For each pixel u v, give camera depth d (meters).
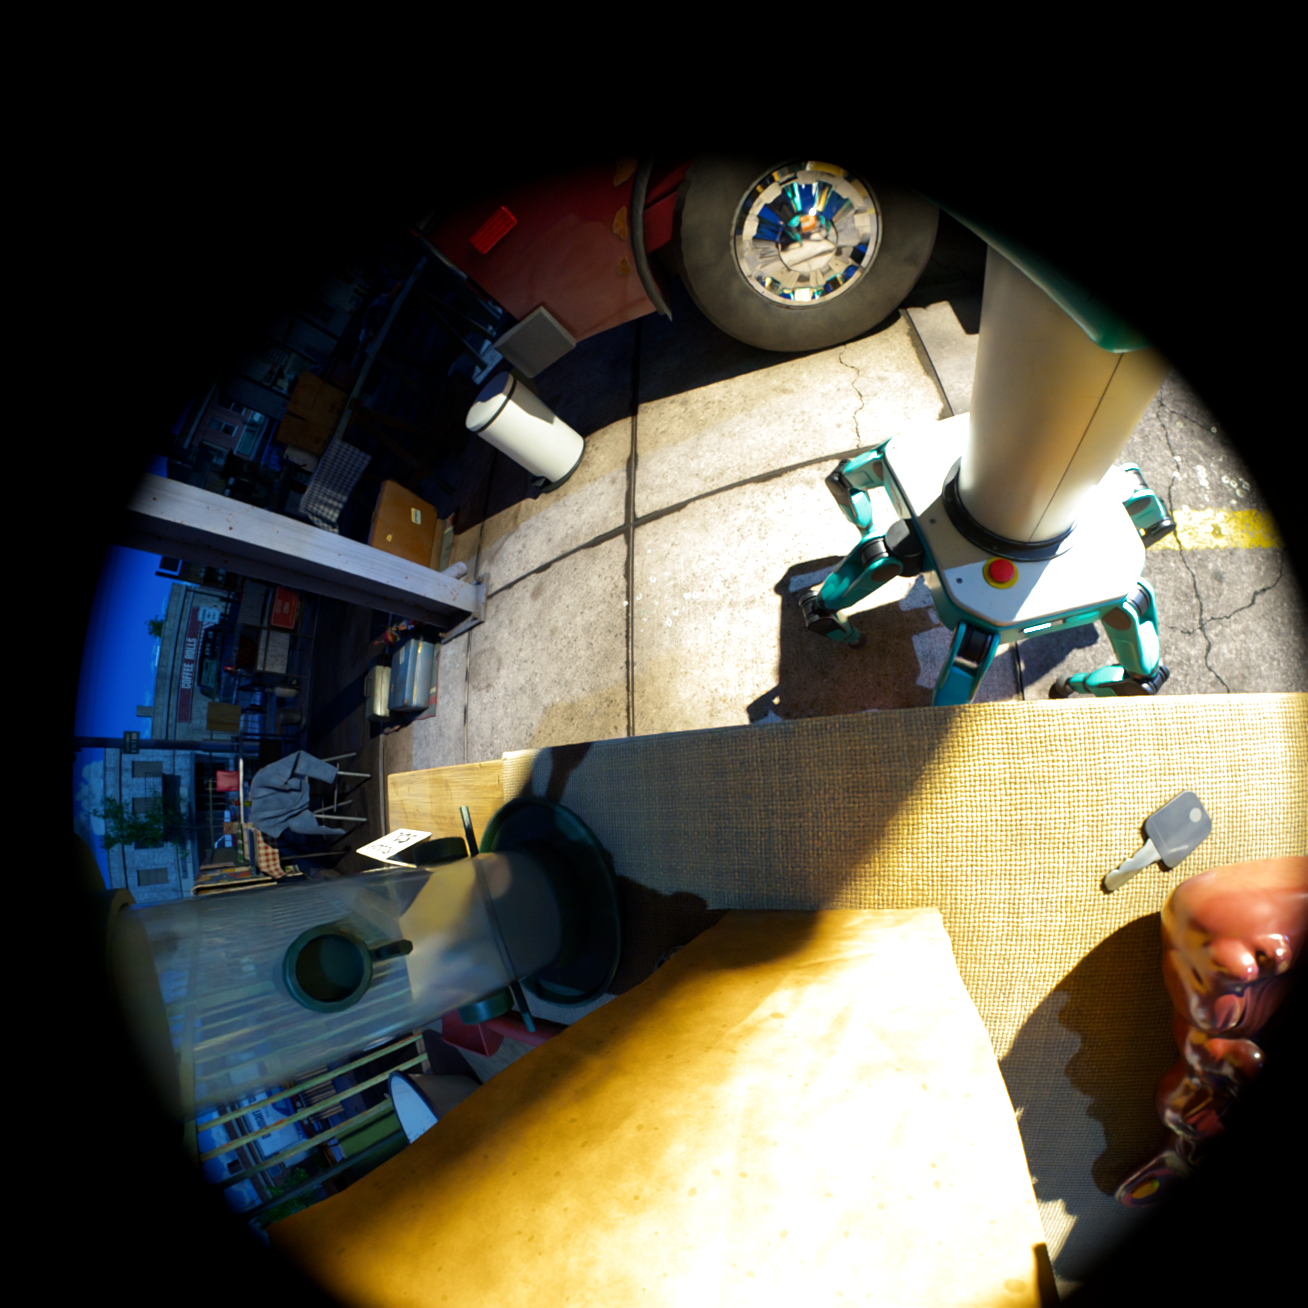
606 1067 0.076
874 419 0.794
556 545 1.350
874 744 0.168
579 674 1.273
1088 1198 0.100
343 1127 0.567
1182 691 0.508
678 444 1.088
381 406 3.413
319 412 1.056
